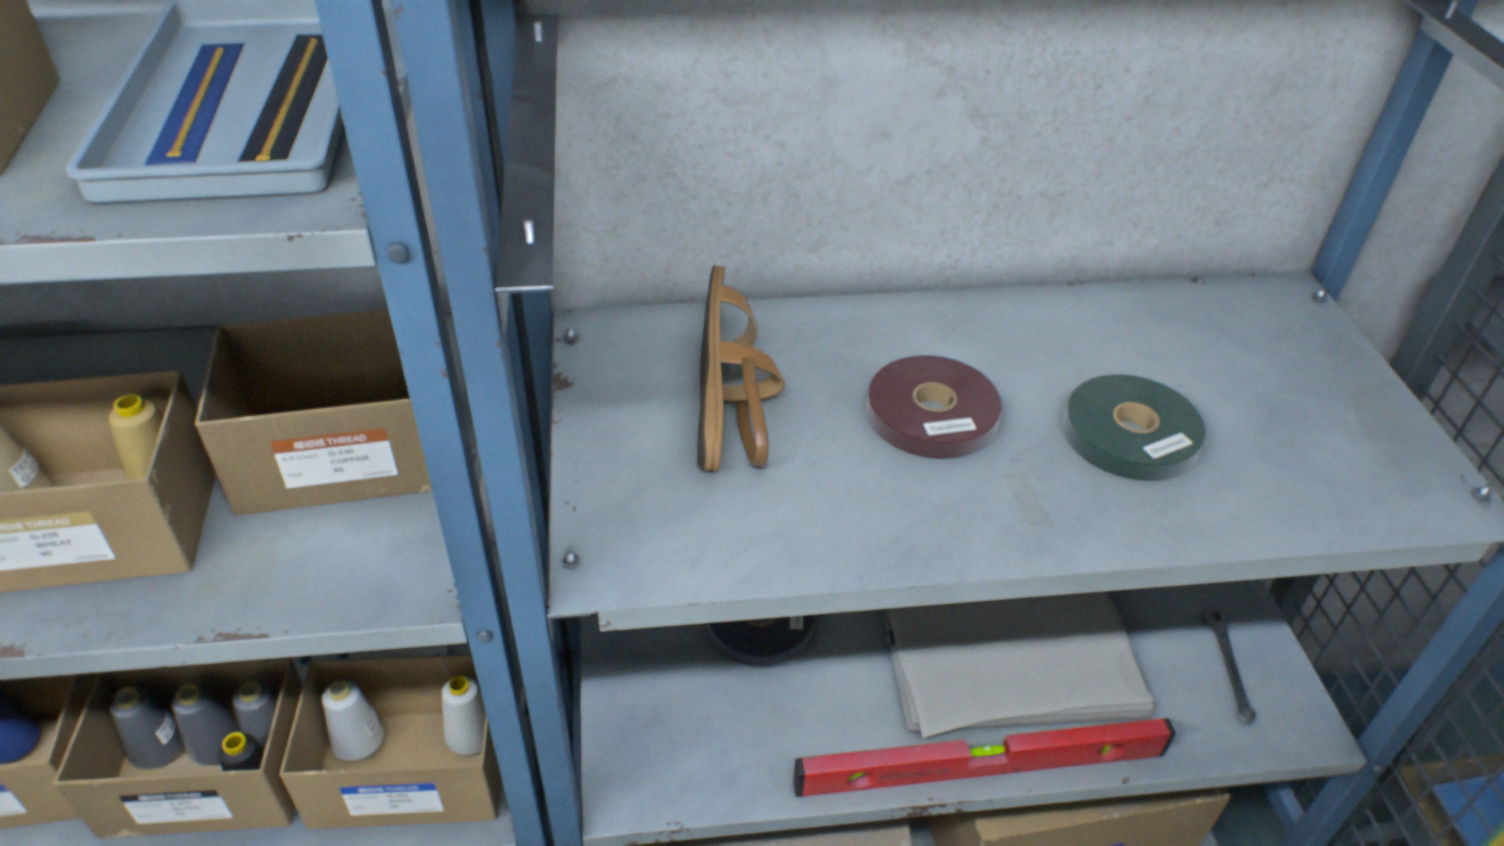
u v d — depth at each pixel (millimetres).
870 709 1377
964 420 1136
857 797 1290
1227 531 1066
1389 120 1238
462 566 913
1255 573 1055
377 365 1140
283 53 866
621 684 1394
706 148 1196
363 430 1013
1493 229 1270
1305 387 1226
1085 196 1295
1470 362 1559
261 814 1223
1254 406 1201
